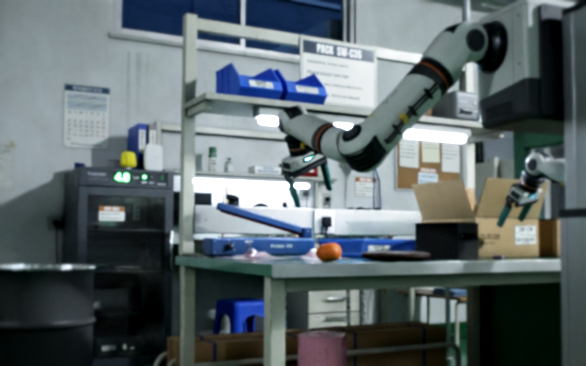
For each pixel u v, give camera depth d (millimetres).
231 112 2328
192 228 2263
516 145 3010
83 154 4509
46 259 4361
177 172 4511
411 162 5762
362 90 2612
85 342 2767
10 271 2603
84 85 4537
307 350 2266
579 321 1351
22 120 4340
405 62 2738
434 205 2340
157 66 4782
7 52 4320
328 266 1672
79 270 2735
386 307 5496
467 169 2840
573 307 1367
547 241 2441
